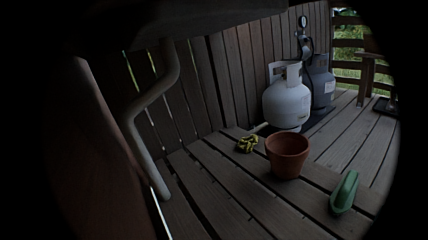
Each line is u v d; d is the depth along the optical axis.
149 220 0.485
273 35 1.026
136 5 0.199
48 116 0.173
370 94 1.285
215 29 0.481
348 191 0.335
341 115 1.157
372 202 0.354
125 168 0.535
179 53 0.742
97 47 0.467
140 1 0.152
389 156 0.700
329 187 0.438
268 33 0.998
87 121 0.366
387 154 0.716
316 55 0.998
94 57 0.472
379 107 1.122
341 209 0.340
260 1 0.285
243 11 0.276
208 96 0.902
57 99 0.223
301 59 0.891
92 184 0.233
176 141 0.878
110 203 0.279
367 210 0.342
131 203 0.392
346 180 0.360
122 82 0.649
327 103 1.106
